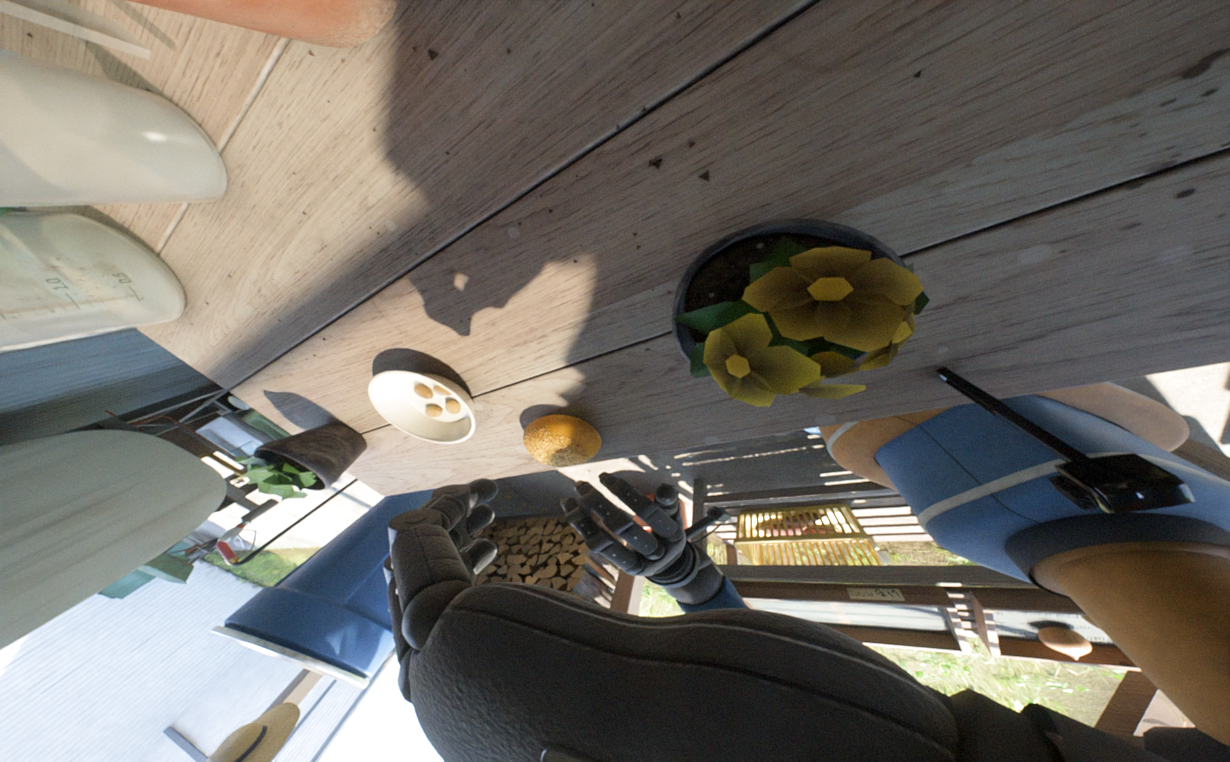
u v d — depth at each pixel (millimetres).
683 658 59
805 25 137
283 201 243
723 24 142
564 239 214
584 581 1414
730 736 50
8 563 774
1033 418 330
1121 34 122
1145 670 232
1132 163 140
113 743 4584
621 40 152
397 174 212
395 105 188
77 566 842
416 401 352
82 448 913
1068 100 134
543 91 170
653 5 143
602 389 287
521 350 280
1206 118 129
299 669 4904
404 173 211
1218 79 123
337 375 361
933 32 131
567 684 62
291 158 221
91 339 708
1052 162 145
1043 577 299
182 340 386
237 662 5675
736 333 95
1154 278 162
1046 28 125
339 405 398
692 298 164
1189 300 164
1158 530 253
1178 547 247
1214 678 202
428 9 160
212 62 196
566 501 283
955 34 130
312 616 1182
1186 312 167
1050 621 784
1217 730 198
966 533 325
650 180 183
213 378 425
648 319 236
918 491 378
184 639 5341
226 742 1474
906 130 149
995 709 53
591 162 184
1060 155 144
